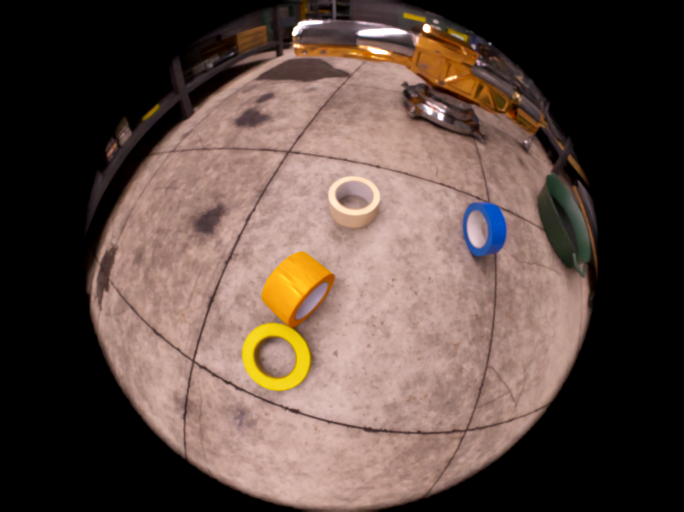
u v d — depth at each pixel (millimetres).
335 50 523
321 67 1029
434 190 552
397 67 1075
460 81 528
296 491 225
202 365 359
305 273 335
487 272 452
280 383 338
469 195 551
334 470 268
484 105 578
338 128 666
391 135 654
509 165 640
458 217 516
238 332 397
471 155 636
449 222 509
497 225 376
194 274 447
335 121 687
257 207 524
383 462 276
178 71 507
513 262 462
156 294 420
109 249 476
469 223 468
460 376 355
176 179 593
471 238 467
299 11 1614
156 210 538
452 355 377
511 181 598
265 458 273
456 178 577
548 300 409
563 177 704
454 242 485
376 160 595
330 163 587
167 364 346
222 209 525
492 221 376
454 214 520
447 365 368
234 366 366
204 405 317
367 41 474
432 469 248
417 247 479
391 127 677
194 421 290
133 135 515
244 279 446
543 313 394
